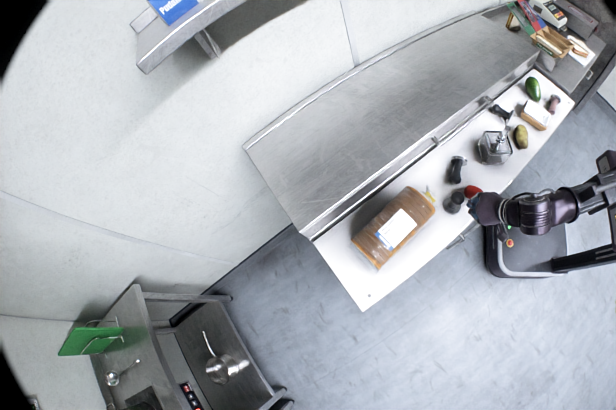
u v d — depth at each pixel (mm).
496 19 877
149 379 732
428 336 1319
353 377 1345
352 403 1285
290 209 693
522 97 729
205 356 1416
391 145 678
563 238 1030
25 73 196
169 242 1005
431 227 689
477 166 705
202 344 1449
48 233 493
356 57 812
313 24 609
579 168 1301
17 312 489
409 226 594
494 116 739
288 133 785
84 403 586
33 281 518
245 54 581
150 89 483
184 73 515
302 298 1593
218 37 491
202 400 1330
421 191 730
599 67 818
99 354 845
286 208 698
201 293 1642
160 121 576
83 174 495
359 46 775
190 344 1470
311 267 1645
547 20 716
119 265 869
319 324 1511
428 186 729
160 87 499
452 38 766
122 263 875
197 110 633
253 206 1220
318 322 1516
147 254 956
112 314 889
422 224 607
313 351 1461
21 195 346
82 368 718
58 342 670
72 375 632
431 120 672
